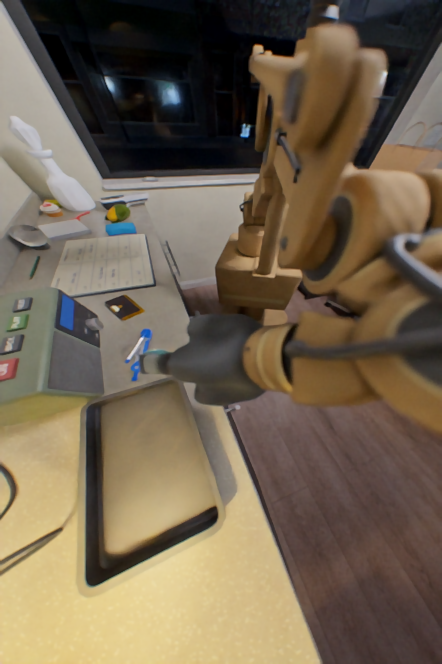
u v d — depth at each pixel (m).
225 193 1.098
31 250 0.616
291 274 0.657
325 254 0.102
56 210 0.771
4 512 0.221
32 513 0.232
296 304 1.674
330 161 0.062
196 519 0.232
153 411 0.310
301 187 0.086
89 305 0.465
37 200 0.817
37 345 0.248
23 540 0.218
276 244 0.515
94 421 0.292
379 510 0.831
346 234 0.087
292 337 0.098
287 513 0.814
